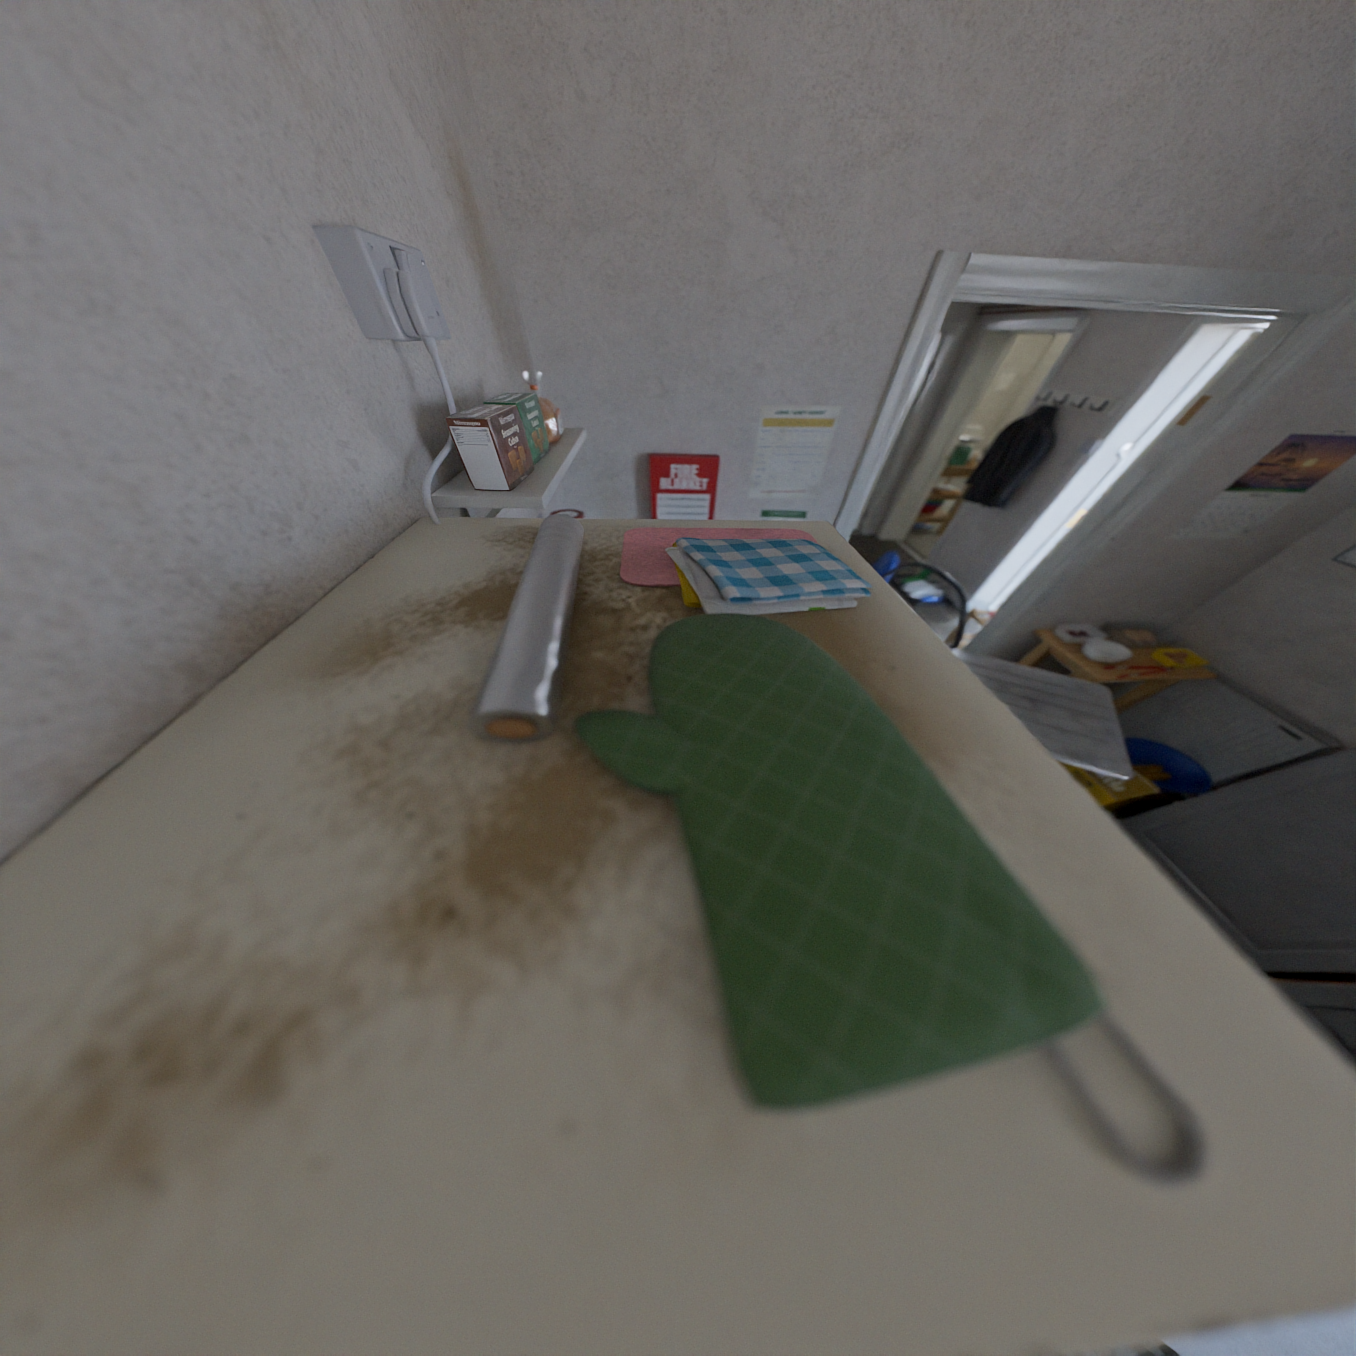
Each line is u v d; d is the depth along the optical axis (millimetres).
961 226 820
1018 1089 124
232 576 260
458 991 137
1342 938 1153
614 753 191
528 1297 95
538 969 143
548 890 163
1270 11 646
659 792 185
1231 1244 104
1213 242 862
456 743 218
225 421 259
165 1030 127
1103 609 1834
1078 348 2344
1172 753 1864
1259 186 800
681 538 397
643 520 484
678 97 677
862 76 672
